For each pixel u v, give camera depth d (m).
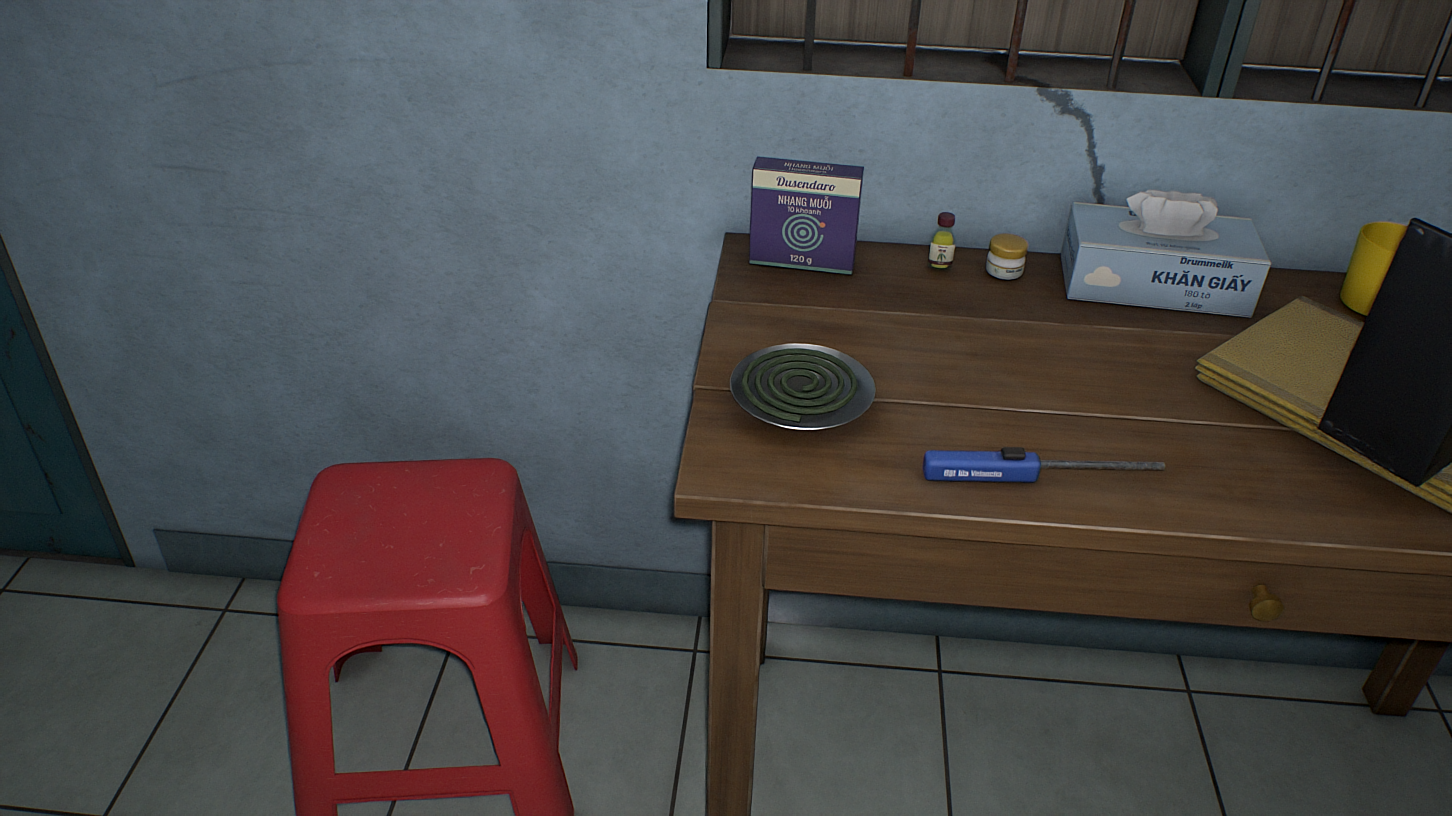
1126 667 1.860
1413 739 1.755
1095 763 1.710
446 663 1.836
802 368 1.190
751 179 1.439
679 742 1.725
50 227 1.575
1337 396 1.084
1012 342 1.281
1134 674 1.849
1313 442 1.149
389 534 1.429
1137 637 1.865
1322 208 1.393
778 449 1.121
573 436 1.720
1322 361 1.212
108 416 1.780
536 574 1.742
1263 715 1.787
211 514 1.892
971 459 1.073
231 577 1.975
